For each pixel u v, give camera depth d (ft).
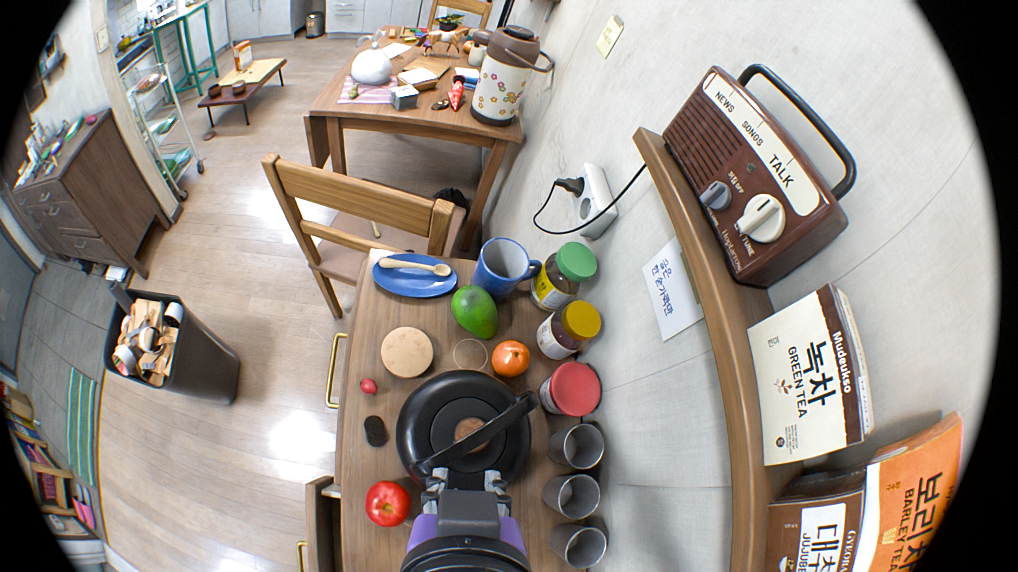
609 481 1.268
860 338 0.371
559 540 1.109
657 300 1.196
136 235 2.671
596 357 1.601
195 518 1.926
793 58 0.479
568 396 1.392
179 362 1.835
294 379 3.429
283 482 2.750
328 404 1.468
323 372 3.601
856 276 0.400
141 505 1.484
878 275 0.330
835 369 0.317
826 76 0.383
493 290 1.620
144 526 1.312
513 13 4.954
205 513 2.049
